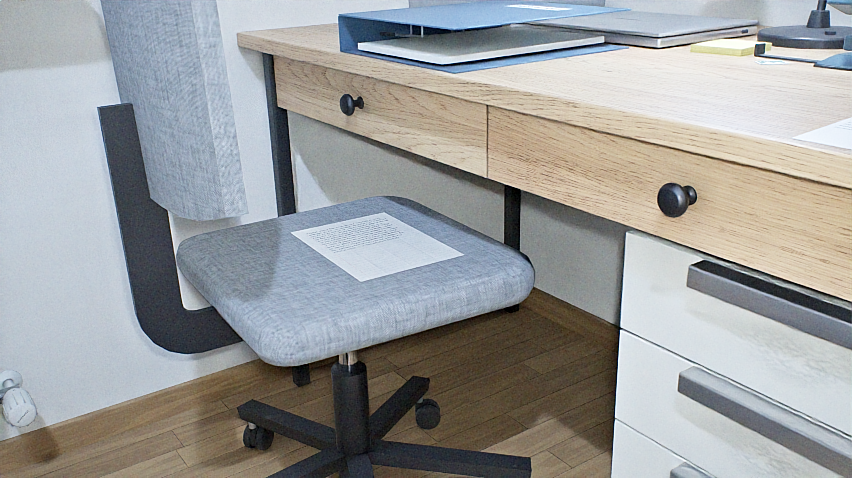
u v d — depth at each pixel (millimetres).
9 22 1337
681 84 923
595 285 1906
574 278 1960
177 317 1117
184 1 828
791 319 769
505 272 1136
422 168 1887
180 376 1682
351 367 1284
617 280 1843
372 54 1199
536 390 1738
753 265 770
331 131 1726
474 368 1832
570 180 947
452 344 1940
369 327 1032
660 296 930
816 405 797
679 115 774
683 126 748
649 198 856
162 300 1099
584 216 1885
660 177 838
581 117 851
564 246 1964
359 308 1037
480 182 1998
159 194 1011
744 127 722
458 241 1245
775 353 822
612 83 941
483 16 1139
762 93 861
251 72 1591
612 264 1845
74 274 1504
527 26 1393
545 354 1883
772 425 812
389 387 1765
